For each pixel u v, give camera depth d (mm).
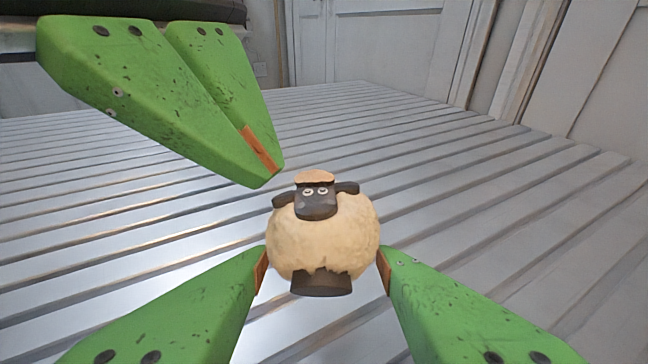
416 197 297
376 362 151
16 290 191
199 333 73
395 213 276
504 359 64
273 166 127
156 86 94
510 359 64
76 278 200
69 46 78
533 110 566
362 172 347
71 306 180
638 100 432
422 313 82
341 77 1217
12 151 402
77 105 1365
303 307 181
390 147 418
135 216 266
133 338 70
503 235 260
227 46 132
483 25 596
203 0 125
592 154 405
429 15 738
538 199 294
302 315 176
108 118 551
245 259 121
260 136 125
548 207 291
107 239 237
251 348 158
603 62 453
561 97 518
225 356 80
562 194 303
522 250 227
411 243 248
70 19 81
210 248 228
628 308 180
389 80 946
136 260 216
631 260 232
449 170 356
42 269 207
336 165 364
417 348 81
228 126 112
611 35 436
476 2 596
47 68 85
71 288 193
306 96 711
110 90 86
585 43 467
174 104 96
